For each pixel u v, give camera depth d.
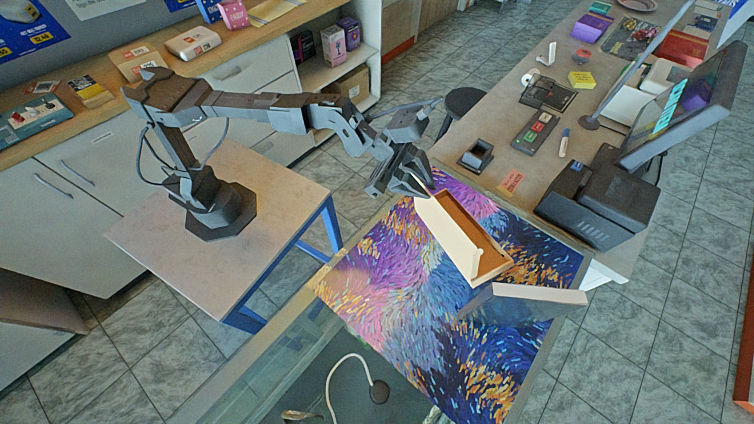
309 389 0.911
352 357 0.962
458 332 0.586
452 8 3.287
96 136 1.029
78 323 1.427
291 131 0.427
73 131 0.961
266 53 1.352
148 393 1.315
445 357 0.561
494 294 0.417
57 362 1.374
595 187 0.652
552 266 0.666
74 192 1.074
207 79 1.213
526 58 1.184
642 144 0.656
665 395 1.349
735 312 1.561
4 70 1.018
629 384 1.371
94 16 1.112
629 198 0.636
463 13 3.325
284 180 0.911
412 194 0.491
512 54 2.883
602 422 1.290
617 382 1.374
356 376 0.933
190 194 0.684
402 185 0.486
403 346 0.570
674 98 0.694
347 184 1.974
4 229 0.978
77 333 1.442
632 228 0.621
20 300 1.246
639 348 1.456
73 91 1.011
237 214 0.819
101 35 1.157
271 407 0.887
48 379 1.337
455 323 0.595
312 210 0.853
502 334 0.586
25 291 1.315
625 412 1.311
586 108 1.020
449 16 3.280
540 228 0.730
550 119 0.958
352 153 0.449
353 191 1.944
